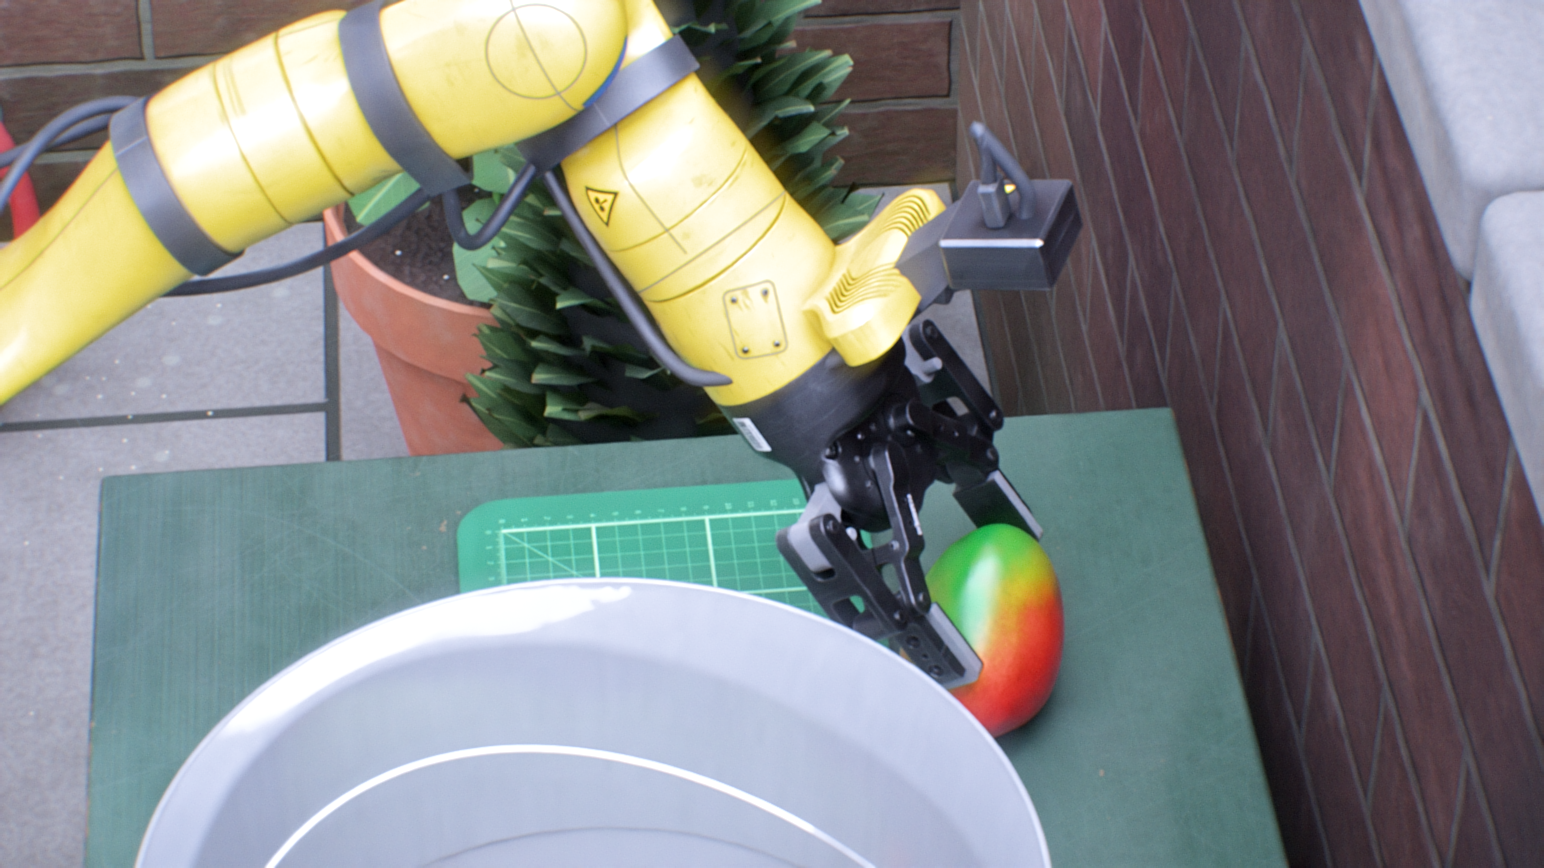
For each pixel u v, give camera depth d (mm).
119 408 2768
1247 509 1875
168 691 1726
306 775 1332
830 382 1594
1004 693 1662
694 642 1355
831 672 1340
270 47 1551
